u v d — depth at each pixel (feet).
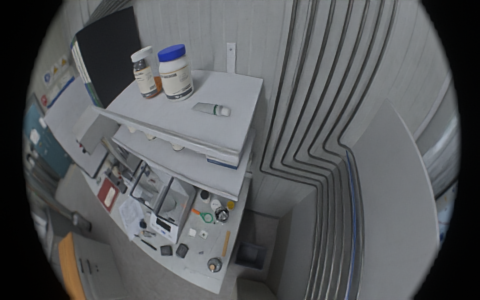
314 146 1.882
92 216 3.704
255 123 1.938
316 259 1.609
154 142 1.726
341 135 1.435
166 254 1.824
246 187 2.897
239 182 1.466
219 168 1.556
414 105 0.650
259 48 1.189
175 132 0.834
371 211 0.904
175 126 0.920
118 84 1.204
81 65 0.594
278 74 1.333
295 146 2.012
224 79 1.340
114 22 0.726
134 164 2.743
